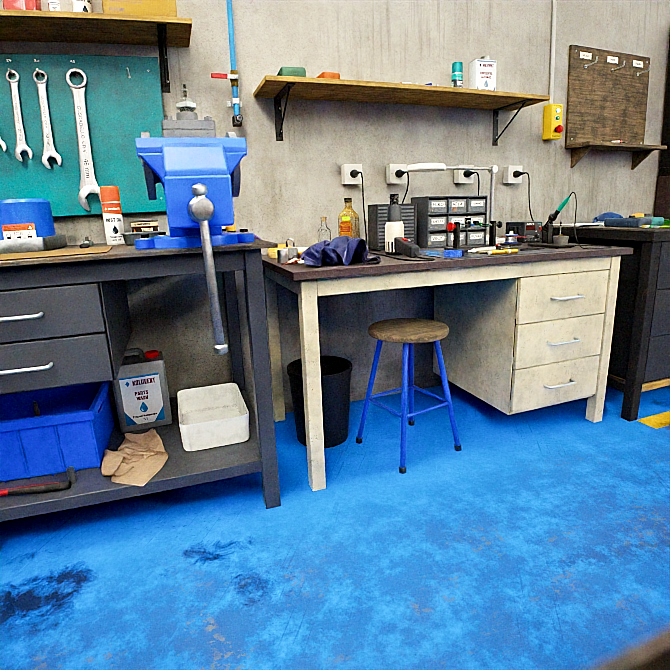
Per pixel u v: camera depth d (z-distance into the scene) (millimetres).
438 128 2164
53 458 1375
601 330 1885
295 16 1845
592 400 1985
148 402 1674
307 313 1432
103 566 1252
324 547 1312
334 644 1002
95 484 1336
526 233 2155
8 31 1461
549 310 1764
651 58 2501
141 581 1197
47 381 1192
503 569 1197
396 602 1110
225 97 1828
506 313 1774
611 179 2588
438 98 1986
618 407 2131
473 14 2095
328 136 2001
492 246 1731
